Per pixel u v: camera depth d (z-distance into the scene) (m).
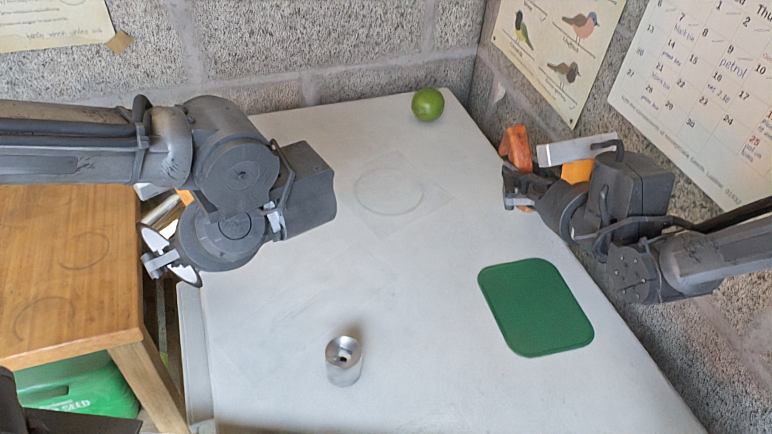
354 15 0.985
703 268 0.425
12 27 0.815
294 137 0.974
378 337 0.688
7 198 0.818
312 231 0.813
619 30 0.731
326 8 0.958
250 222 0.434
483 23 1.082
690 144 0.652
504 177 0.696
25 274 0.720
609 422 0.623
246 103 1.042
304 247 0.790
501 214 0.858
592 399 0.642
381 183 0.897
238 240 0.428
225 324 0.691
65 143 0.287
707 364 0.701
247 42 0.955
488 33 1.071
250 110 1.056
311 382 0.641
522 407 0.631
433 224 0.835
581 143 0.591
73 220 0.792
